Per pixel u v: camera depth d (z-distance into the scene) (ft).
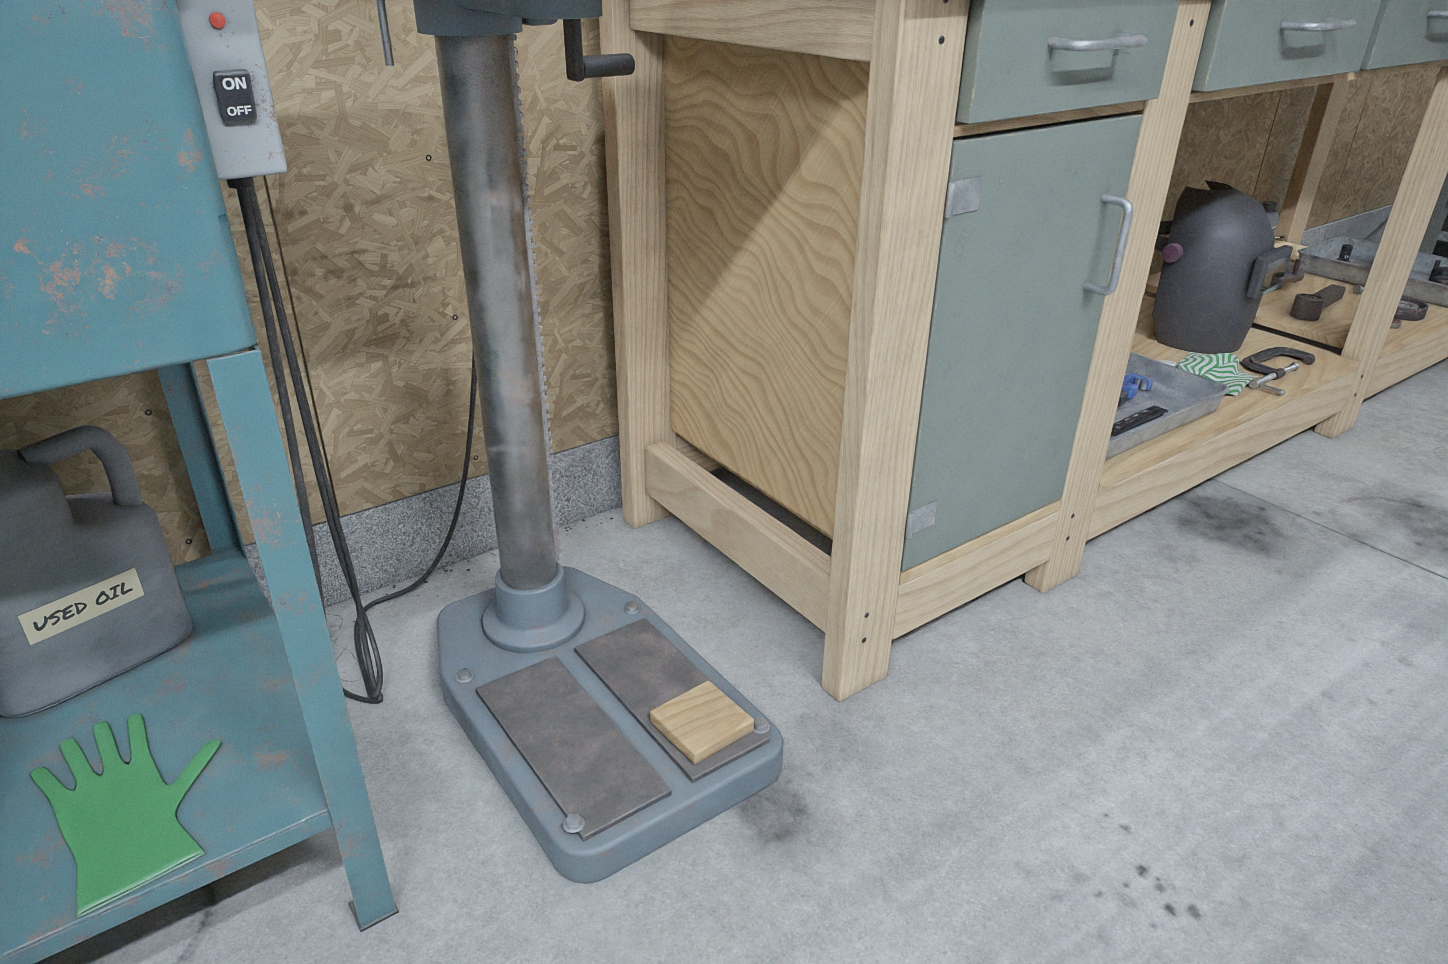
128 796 2.926
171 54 1.915
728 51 3.917
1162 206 4.056
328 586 4.672
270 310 2.523
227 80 2.070
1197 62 3.803
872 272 3.235
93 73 1.852
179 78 1.941
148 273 2.043
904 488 3.791
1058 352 4.042
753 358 4.384
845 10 3.116
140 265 2.029
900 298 3.327
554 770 3.550
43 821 2.859
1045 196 3.568
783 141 3.797
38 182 1.871
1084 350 4.155
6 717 3.237
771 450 4.474
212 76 2.079
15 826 2.842
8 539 2.996
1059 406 4.220
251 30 2.087
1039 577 4.837
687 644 4.234
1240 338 6.187
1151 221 4.053
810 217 3.793
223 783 2.992
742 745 3.667
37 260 1.920
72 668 3.276
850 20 3.111
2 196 1.847
